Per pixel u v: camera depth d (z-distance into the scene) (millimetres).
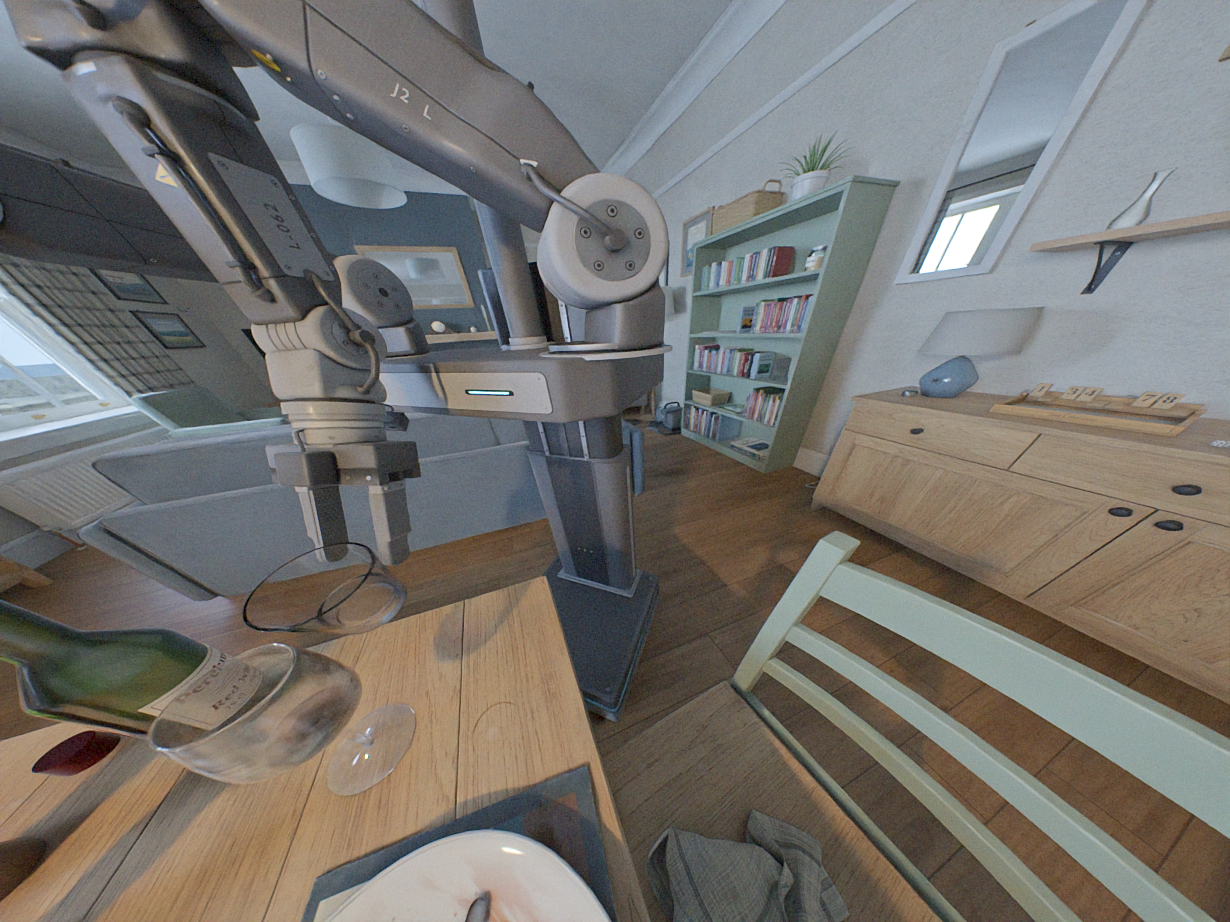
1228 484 636
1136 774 214
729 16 1516
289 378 236
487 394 311
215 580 1158
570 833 238
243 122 187
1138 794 635
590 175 211
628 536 809
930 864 571
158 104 158
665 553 1384
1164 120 764
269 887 225
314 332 225
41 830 259
